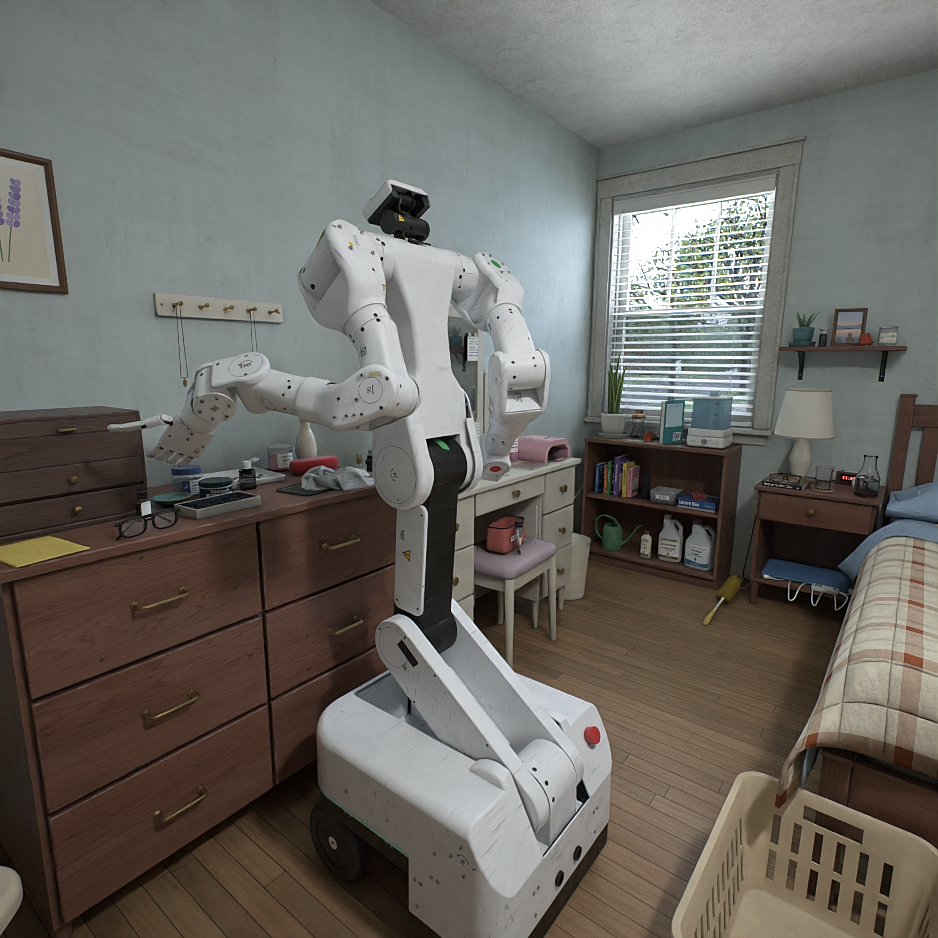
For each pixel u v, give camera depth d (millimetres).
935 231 2562
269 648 1446
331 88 1939
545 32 2206
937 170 2530
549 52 2349
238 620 1367
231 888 1352
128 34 1460
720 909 1190
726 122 2998
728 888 1238
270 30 1749
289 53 1806
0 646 1082
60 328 1420
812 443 2970
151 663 1217
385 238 1165
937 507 2272
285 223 1864
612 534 3449
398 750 1259
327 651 1598
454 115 2421
